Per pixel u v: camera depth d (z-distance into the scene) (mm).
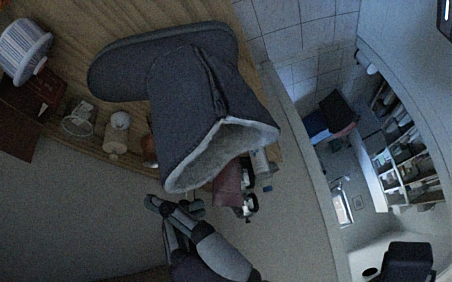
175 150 132
